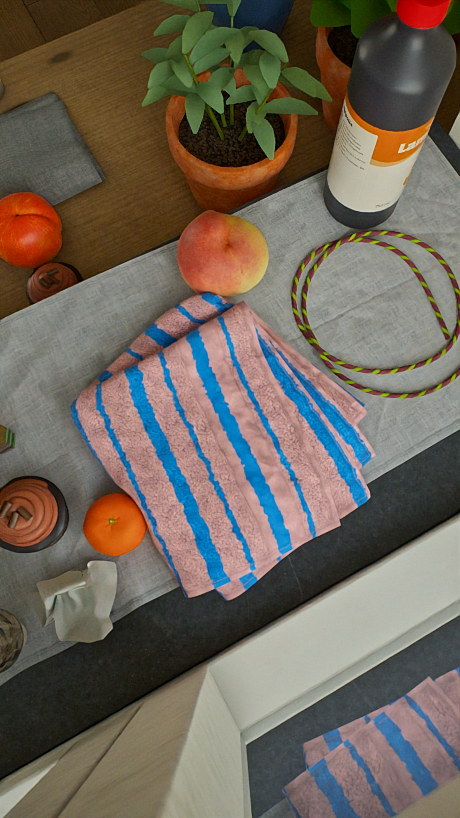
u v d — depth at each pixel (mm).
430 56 446
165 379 550
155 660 524
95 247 757
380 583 509
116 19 855
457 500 561
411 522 556
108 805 210
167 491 524
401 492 563
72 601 533
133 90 822
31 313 611
